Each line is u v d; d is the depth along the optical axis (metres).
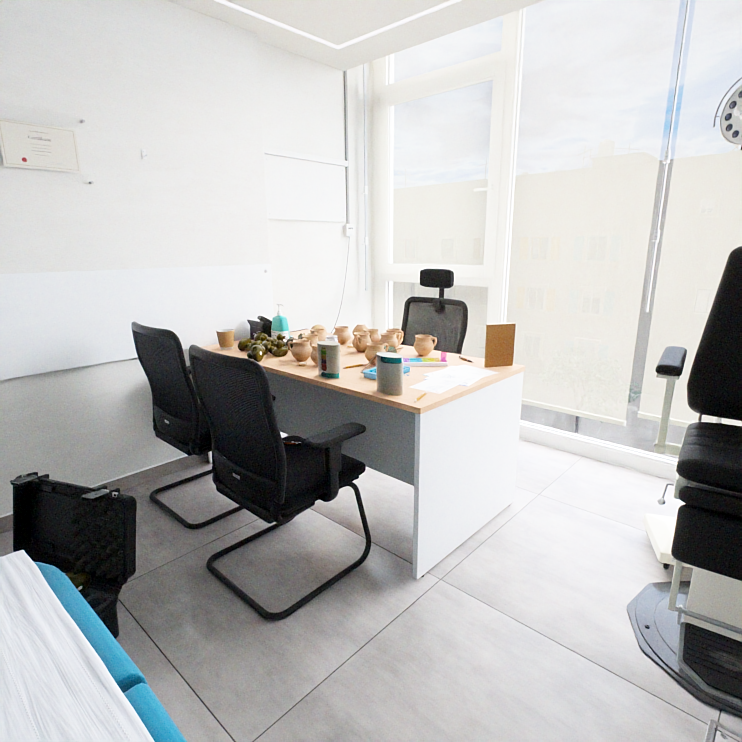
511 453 2.418
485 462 2.222
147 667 1.560
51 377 2.353
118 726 0.712
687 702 1.429
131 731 0.705
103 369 2.522
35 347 2.265
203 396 1.856
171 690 1.478
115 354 2.533
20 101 2.096
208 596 1.875
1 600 1.000
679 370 1.444
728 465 1.316
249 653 1.611
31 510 1.870
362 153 3.724
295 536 2.259
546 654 1.600
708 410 1.631
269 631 1.703
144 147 2.494
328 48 3.065
